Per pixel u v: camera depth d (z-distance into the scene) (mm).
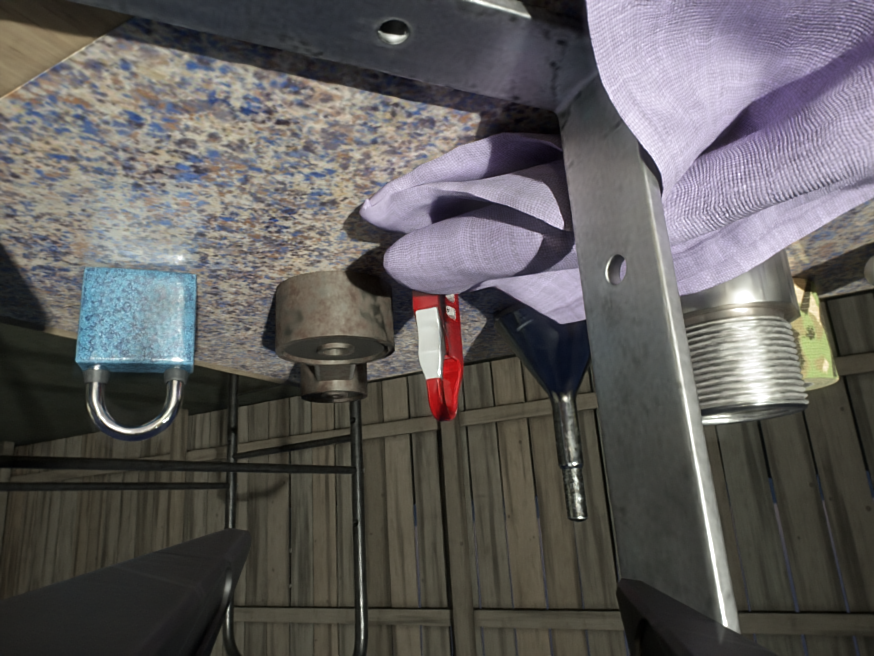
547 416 3609
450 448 3713
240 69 139
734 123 156
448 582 3679
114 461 1009
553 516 3472
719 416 242
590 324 138
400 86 148
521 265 168
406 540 3858
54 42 129
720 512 3080
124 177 178
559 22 127
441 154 177
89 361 224
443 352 235
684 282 216
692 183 136
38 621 63
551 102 150
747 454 3075
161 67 137
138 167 174
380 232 223
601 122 137
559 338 305
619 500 126
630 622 93
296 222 212
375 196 190
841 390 2948
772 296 209
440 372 232
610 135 134
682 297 217
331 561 4096
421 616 3668
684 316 220
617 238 131
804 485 2943
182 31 127
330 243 229
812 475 2936
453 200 184
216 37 129
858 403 2902
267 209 202
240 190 189
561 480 3493
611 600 3237
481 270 176
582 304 247
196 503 4782
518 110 160
